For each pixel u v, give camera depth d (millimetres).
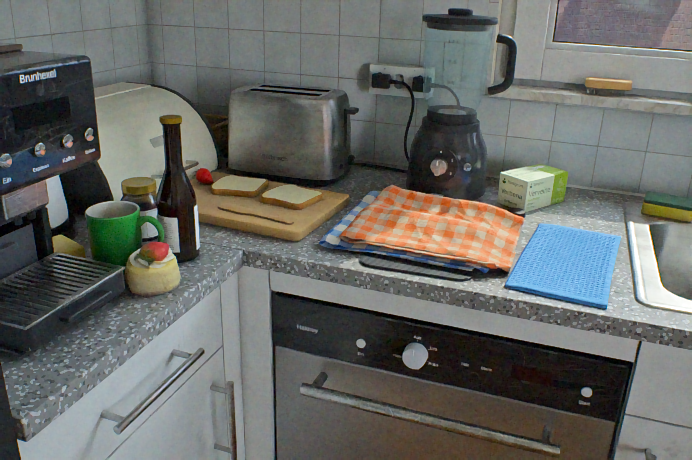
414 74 1443
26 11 1312
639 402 953
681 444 952
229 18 1601
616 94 1362
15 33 1295
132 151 1239
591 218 1261
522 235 1167
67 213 1097
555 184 1315
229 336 1137
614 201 1364
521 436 995
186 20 1645
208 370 1081
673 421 944
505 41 1225
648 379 936
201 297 963
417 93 1455
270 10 1557
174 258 940
